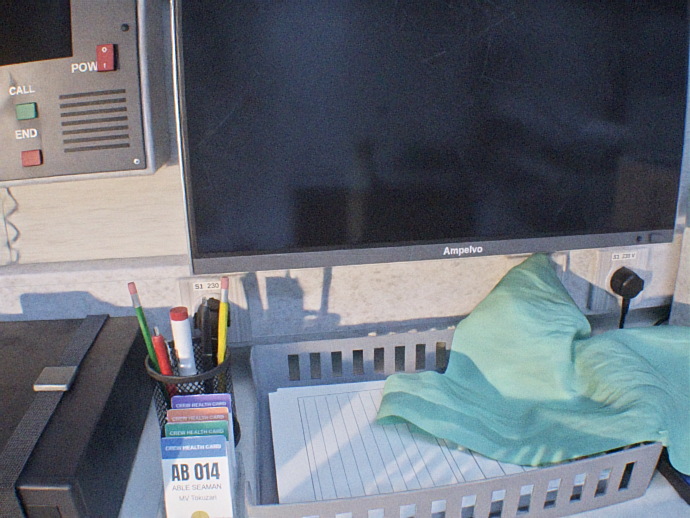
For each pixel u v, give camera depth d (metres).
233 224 0.505
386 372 0.645
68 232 0.654
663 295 0.757
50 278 0.619
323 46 0.471
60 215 0.646
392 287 0.687
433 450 0.503
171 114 0.634
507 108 0.511
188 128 0.474
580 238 0.563
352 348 0.631
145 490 0.473
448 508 0.404
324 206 0.513
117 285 0.635
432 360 0.650
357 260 0.534
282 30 0.462
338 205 0.514
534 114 0.516
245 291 0.648
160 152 0.582
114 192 0.649
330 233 0.521
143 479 0.487
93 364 0.501
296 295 0.671
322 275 0.669
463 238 0.544
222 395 0.495
